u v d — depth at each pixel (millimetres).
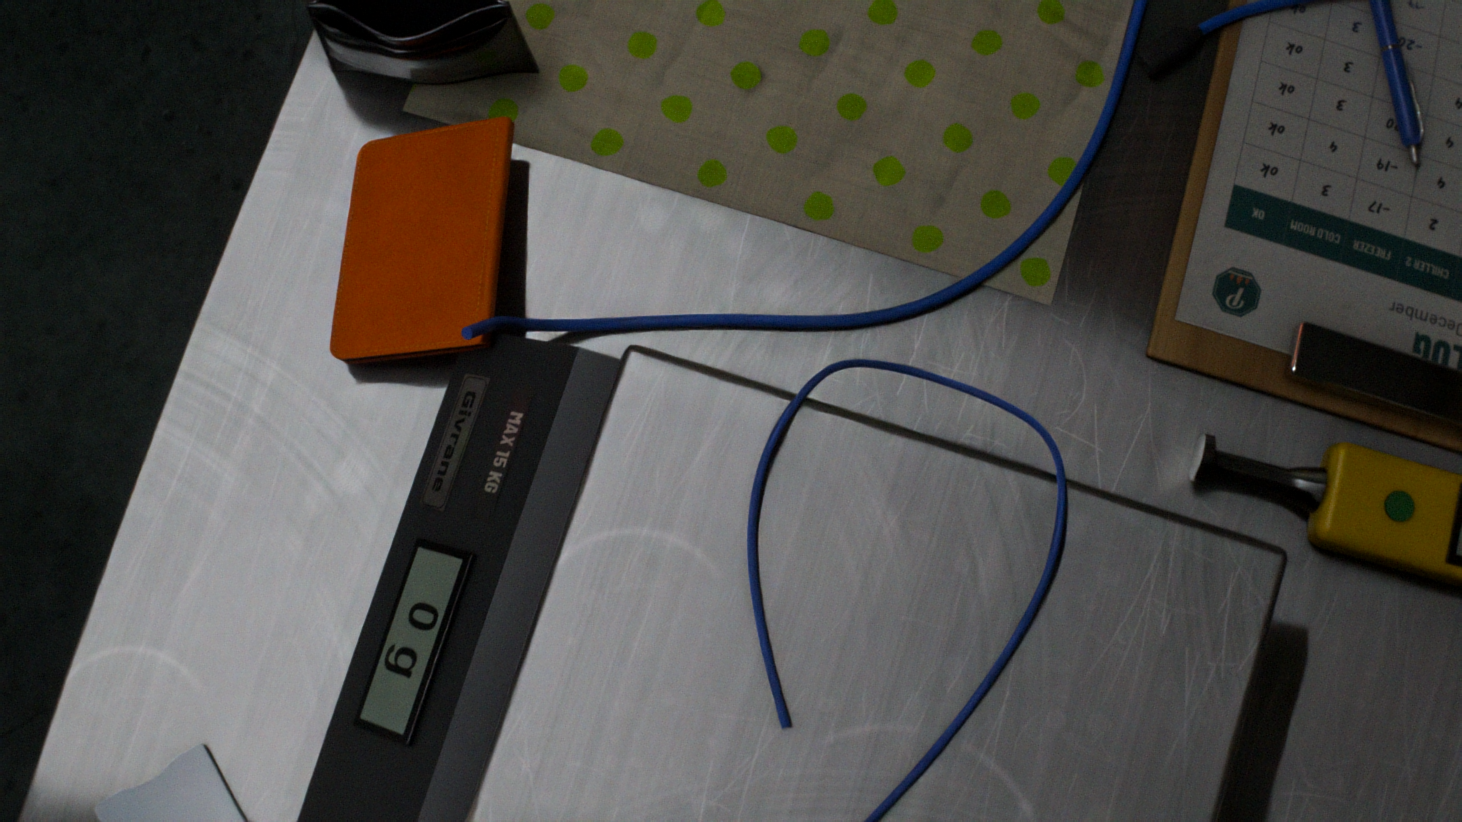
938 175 791
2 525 1625
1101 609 662
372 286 761
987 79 800
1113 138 794
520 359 722
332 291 784
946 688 657
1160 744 651
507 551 691
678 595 666
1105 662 658
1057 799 648
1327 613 748
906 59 802
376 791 685
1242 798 732
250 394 775
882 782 650
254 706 746
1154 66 790
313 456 769
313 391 775
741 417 680
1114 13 806
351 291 764
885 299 780
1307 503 741
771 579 666
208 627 753
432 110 801
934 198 788
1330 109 791
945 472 674
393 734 686
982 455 676
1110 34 804
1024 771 650
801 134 795
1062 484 668
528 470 699
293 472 767
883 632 662
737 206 789
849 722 655
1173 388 770
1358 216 780
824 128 796
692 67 803
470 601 692
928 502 672
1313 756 735
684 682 659
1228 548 666
